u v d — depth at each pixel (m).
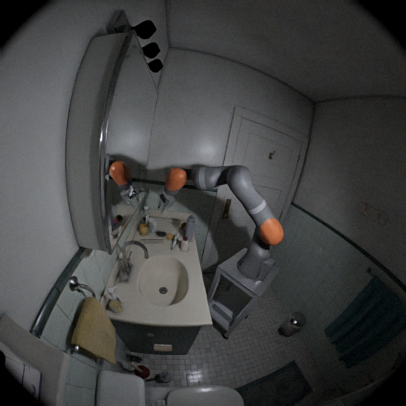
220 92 1.160
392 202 0.504
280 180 1.625
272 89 1.188
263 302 1.575
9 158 0.097
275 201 1.727
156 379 0.600
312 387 0.388
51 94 0.147
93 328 0.270
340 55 0.374
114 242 0.422
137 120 0.471
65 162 0.279
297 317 1.069
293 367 0.688
